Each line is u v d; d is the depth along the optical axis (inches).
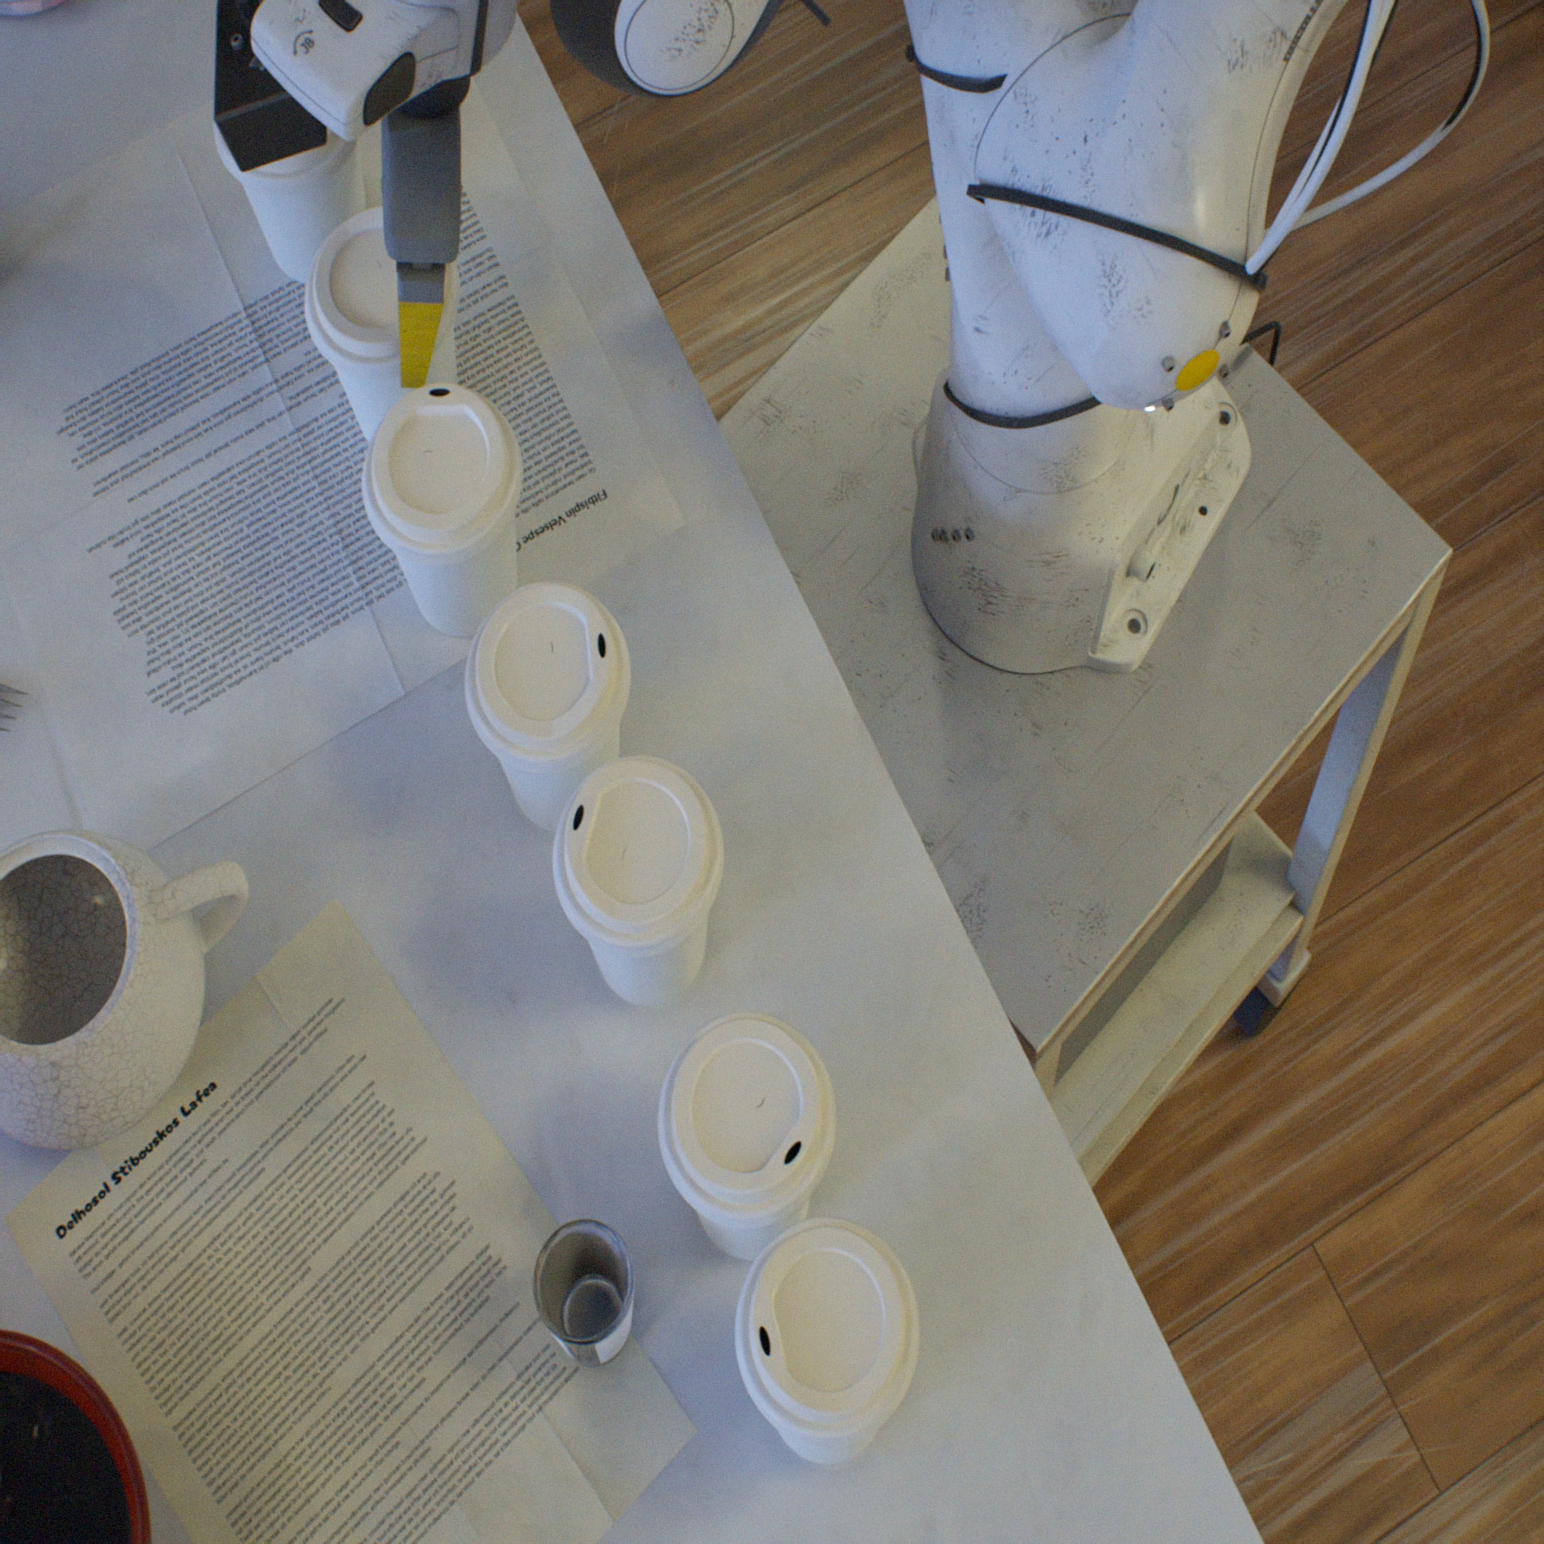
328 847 49.76
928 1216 46.73
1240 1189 77.78
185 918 47.24
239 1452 45.44
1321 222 90.74
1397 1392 75.40
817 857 49.42
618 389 53.44
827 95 93.32
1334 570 57.81
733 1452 45.24
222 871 46.47
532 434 53.08
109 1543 43.10
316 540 52.28
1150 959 70.27
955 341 50.98
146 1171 47.41
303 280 54.49
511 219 55.09
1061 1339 45.84
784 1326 42.08
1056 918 54.86
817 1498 44.91
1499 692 83.75
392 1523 44.92
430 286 45.91
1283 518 58.34
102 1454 43.67
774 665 50.97
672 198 91.81
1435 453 87.14
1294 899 72.45
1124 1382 45.52
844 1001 48.32
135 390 53.72
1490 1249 76.91
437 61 43.53
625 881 45.09
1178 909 69.28
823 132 92.72
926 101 47.69
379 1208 47.04
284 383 53.70
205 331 54.22
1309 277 89.90
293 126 45.08
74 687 51.17
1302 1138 78.33
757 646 51.14
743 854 49.48
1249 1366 75.79
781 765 50.16
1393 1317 76.22
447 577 49.00
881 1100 47.58
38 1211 47.17
